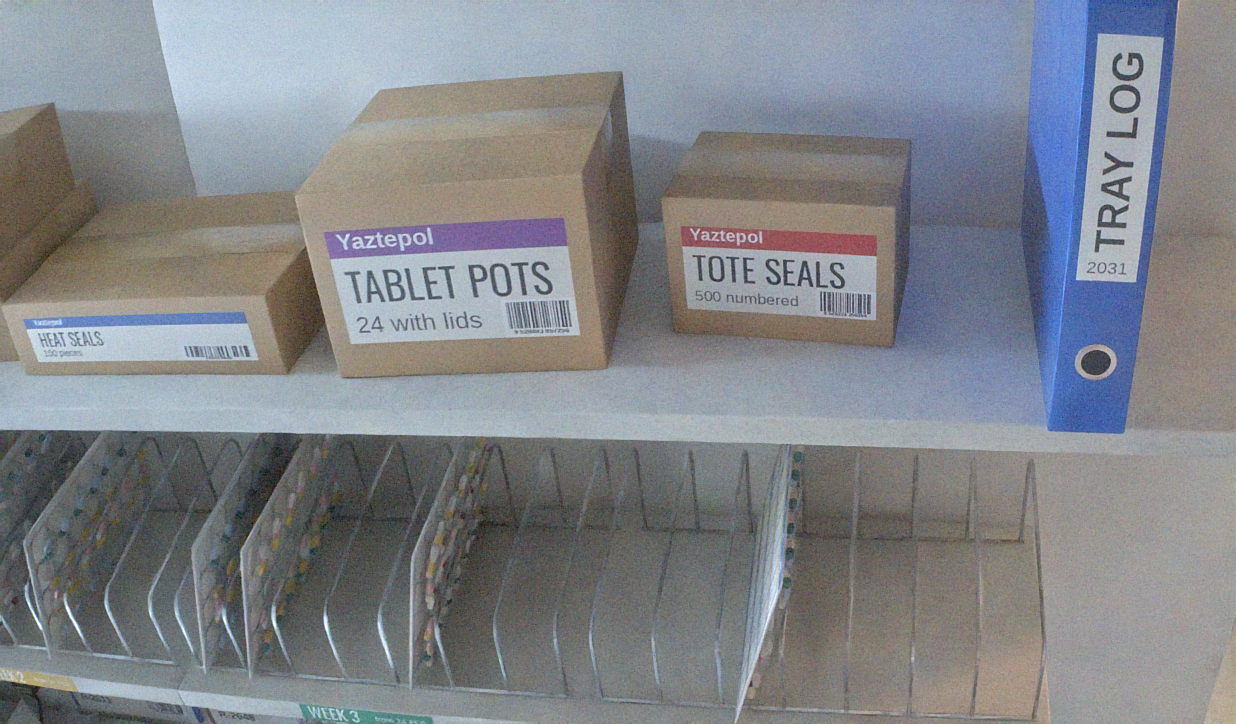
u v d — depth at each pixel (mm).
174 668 1104
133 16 968
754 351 879
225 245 917
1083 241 702
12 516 1141
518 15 952
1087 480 1185
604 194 856
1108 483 1184
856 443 821
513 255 814
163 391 886
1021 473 1188
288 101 1016
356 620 1148
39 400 891
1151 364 847
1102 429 783
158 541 1254
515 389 857
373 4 954
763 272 857
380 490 1293
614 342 898
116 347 893
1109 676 1350
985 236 1004
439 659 1105
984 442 809
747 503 1195
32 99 1025
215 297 852
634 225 996
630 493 1257
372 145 844
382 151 833
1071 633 1314
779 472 1106
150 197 1089
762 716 1038
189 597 1182
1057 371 760
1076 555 1245
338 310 844
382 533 1248
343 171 811
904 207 870
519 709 1054
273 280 863
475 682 1081
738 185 843
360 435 1248
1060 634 1317
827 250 836
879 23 929
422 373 876
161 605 1174
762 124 994
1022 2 903
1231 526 1200
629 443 1217
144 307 865
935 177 1007
